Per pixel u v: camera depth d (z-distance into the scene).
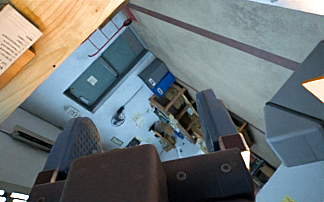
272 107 1.467
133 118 6.353
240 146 0.100
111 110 5.738
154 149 0.077
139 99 6.152
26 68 0.614
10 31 0.534
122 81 5.604
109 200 0.065
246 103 3.645
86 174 0.074
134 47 5.582
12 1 0.529
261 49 2.191
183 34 3.290
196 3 2.385
